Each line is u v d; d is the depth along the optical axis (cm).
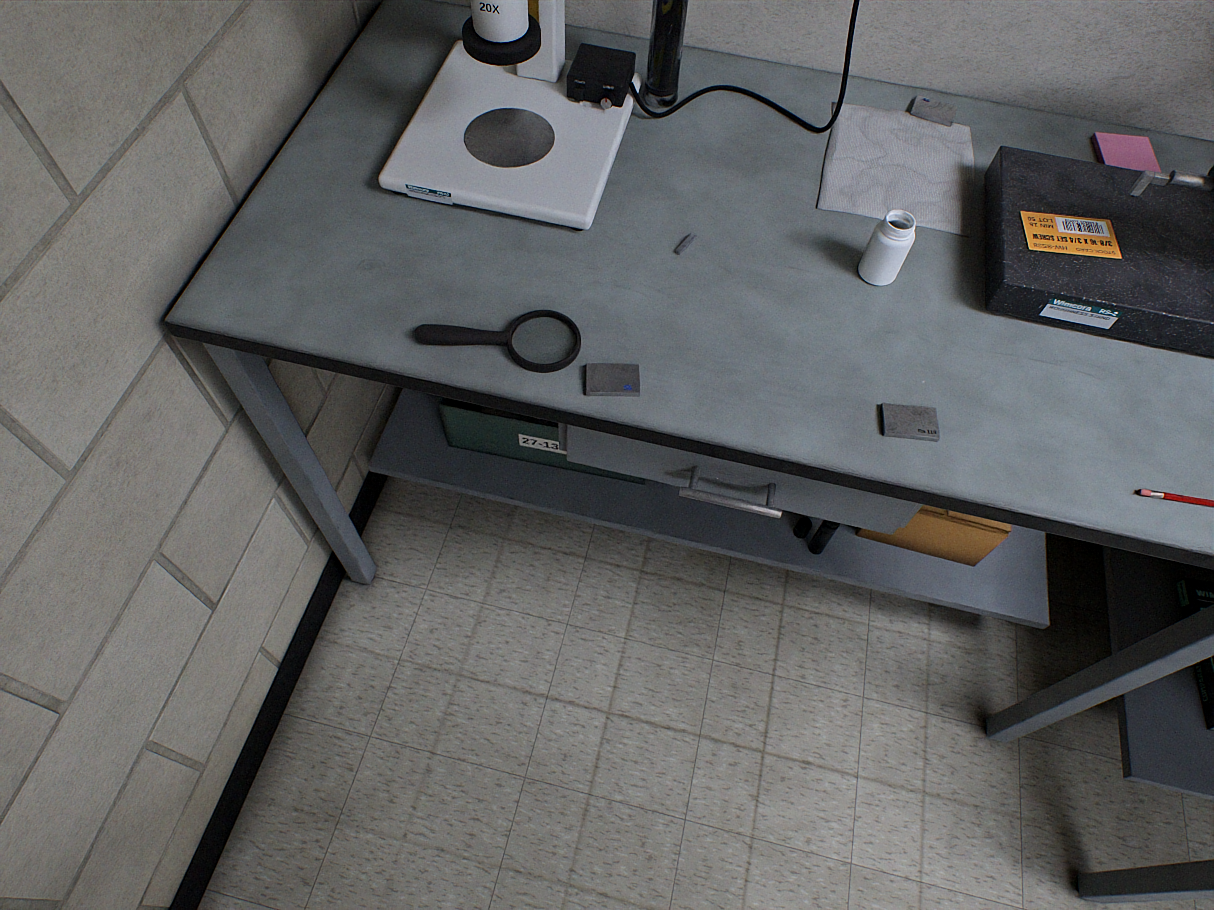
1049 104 119.1
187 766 123.3
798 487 93.4
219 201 100.0
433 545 171.4
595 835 144.0
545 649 160.9
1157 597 151.1
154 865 120.0
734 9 118.2
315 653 158.6
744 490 96.9
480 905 137.7
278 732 150.8
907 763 152.5
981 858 144.7
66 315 80.3
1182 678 143.3
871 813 147.8
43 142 73.2
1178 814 149.9
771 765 151.4
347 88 113.8
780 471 87.5
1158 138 115.5
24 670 85.5
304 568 148.5
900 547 154.0
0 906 90.2
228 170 100.5
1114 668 118.4
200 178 95.5
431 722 152.8
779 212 104.5
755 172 108.3
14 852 90.1
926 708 158.0
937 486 84.4
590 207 99.4
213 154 97.3
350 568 158.3
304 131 108.8
